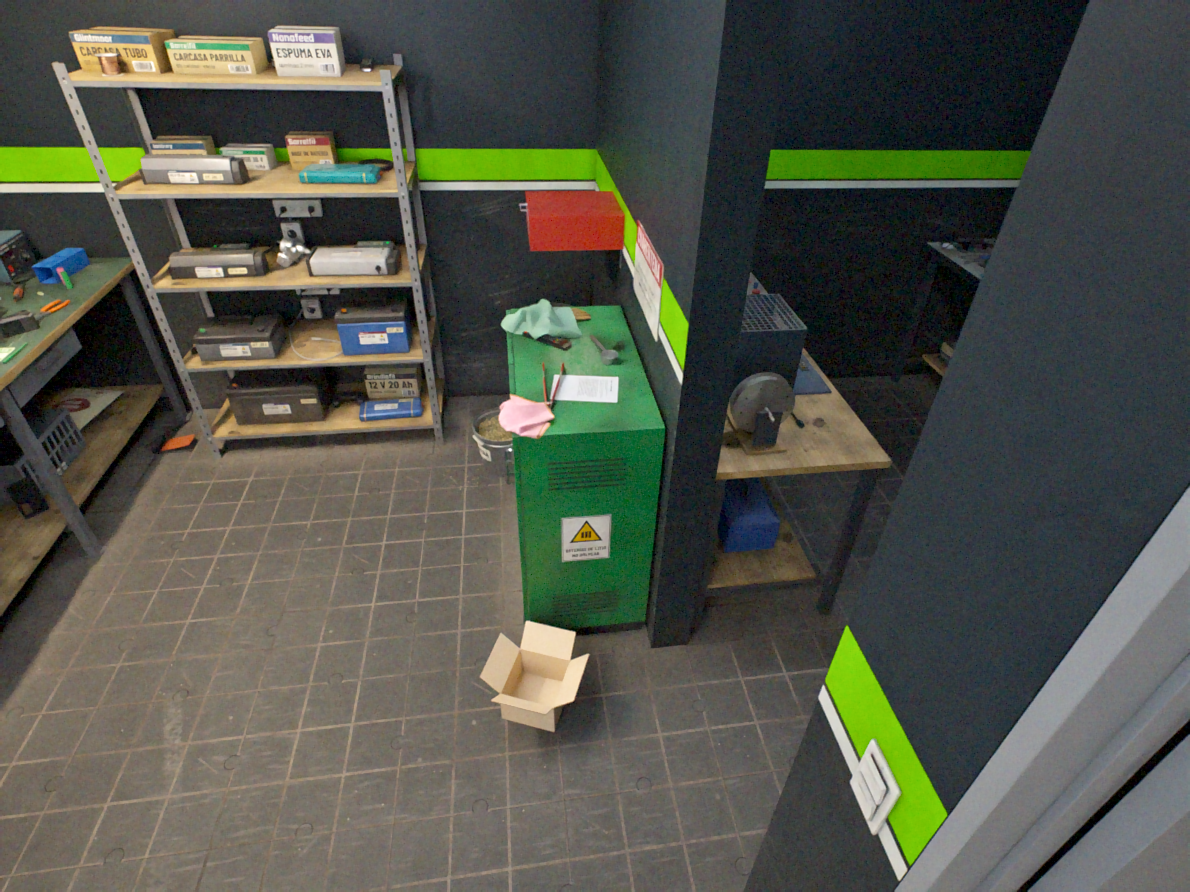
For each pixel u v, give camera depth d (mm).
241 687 2268
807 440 2222
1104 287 498
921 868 783
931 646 740
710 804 2014
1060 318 540
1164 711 550
